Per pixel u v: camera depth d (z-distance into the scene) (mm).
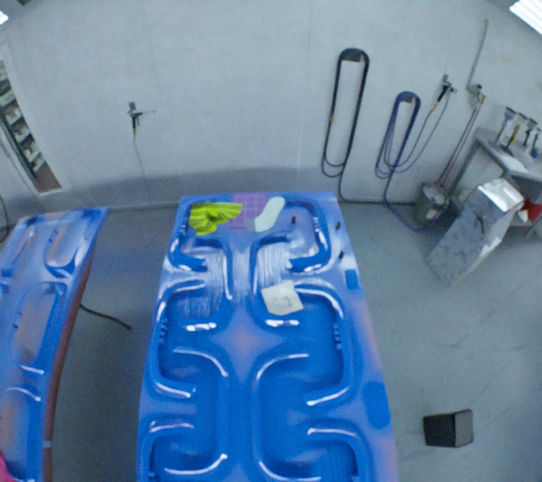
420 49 1206
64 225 1115
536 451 844
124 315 1606
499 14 796
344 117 1673
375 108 1605
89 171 1850
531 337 1450
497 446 988
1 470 333
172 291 870
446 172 2071
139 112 1464
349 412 663
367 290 1775
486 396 1233
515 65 1090
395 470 538
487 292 1745
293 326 839
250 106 1586
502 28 881
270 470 533
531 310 1606
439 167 2027
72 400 1194
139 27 1039
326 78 1435
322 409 672
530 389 1184
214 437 614
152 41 1134
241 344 796
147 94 1421
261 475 536
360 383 717
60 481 816
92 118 1473
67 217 1152
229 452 589
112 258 1903
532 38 821
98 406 1205
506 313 1612
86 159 1748
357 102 1554
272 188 2210
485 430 1086
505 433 1031
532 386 1194
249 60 1323
